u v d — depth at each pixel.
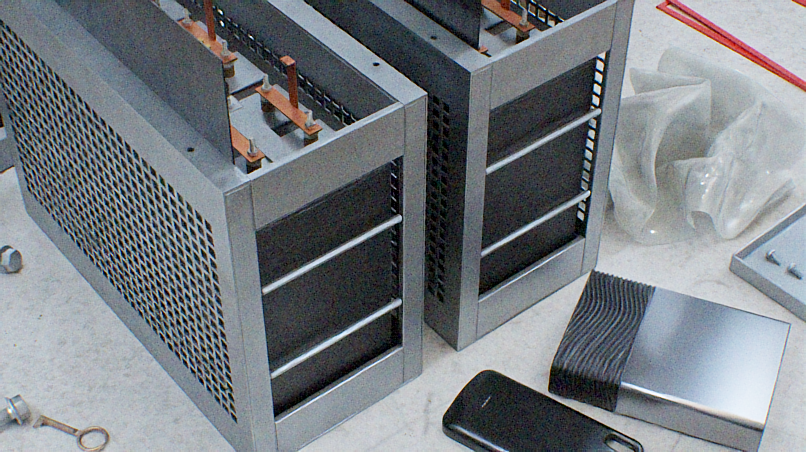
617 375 1.063
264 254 0.909
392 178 1.003
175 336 1.115
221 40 1.052
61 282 1.195
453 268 1.075
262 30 1.027
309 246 0.936
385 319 1.051
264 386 0.976
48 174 1.147
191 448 1.056
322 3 1.058
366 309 1.026
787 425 1.076
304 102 0.997
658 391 1.051
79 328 1.152
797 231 1.244
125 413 1.082
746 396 1.047
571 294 1.186
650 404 1.056
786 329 1.101
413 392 1.100
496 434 1.048
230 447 1.057
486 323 1.138
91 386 1.103
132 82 0.920
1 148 1.291
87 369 1.117
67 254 1.208
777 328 1.102
